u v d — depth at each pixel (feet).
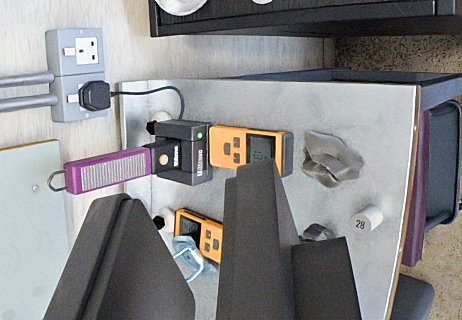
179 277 0.240
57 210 2.240
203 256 2.240
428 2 1.168
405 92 1.321
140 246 0.206
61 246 2.286
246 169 0.179
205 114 2.167
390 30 2.293
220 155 2.028
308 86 1.654
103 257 0.187
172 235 2.541
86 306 0.167
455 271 3.226
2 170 2.033
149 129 2.402
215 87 2.079
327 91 1.586
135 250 0.201
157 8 2.287
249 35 2.852
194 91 2.202
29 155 2.103
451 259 3.253
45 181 2.175
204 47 2.864
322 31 2.457
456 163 2.947
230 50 3.029
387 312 1.491
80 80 2.175
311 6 1.565
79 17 2.279
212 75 2.947
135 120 2.482
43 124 2.250
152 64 2.616
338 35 3.045
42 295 2.263
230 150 1.970
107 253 0.188
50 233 2.235
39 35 2.163
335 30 2.346
